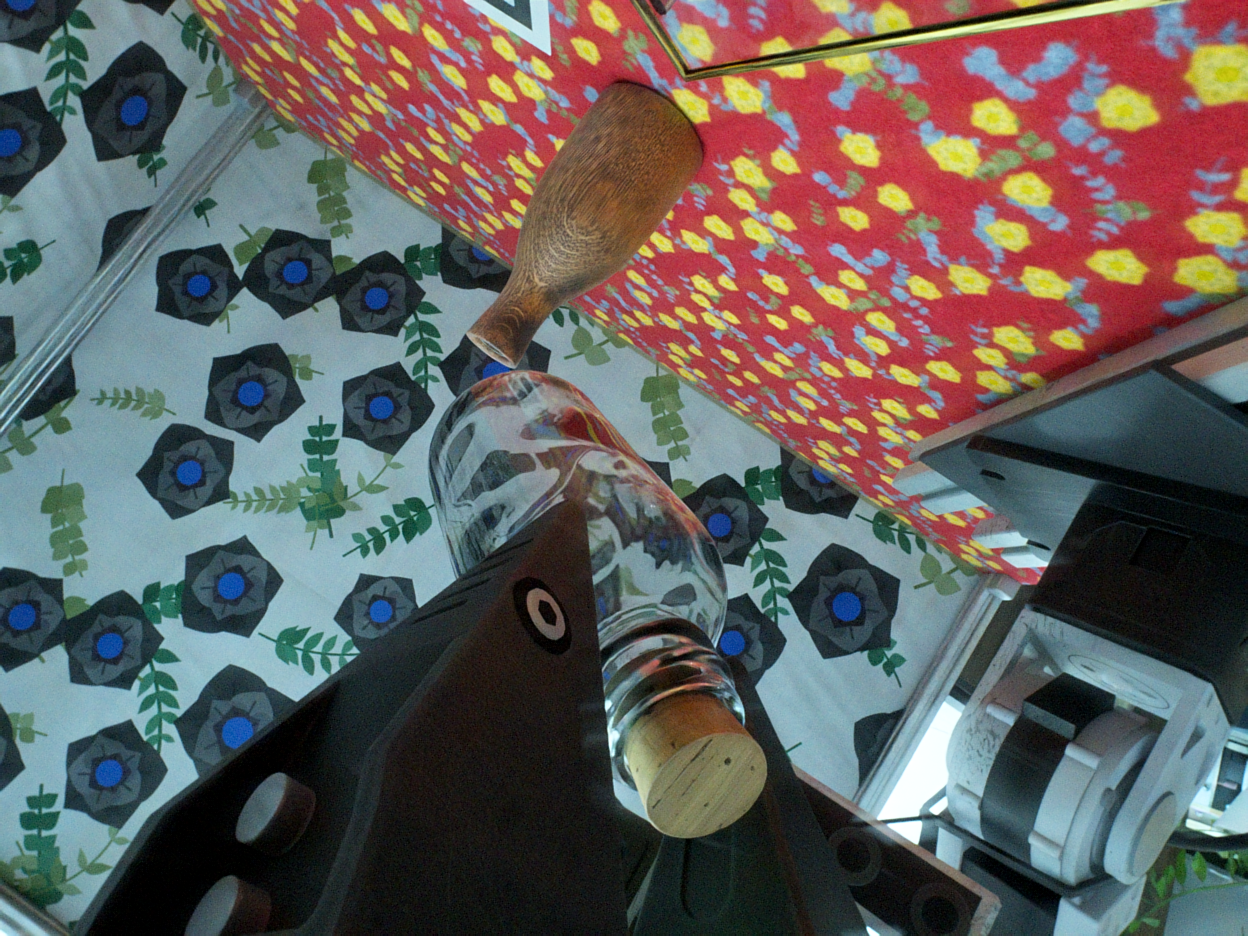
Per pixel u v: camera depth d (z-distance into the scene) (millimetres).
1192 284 309
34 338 744
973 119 302
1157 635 340
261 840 63
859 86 321
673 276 591
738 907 95
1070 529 390
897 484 572
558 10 393
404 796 50
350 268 794
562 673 76
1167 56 239
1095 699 345
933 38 205
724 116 389
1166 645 336
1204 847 368
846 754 741
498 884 53
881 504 773
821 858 104
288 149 811
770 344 596
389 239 800
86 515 745
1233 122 245
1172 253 302
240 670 730
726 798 95
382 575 748
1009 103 286
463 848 52
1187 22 227
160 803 709
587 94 444
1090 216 310
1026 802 332
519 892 54
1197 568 344
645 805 91
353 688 74
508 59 460
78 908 693
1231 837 375
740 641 753
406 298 792
